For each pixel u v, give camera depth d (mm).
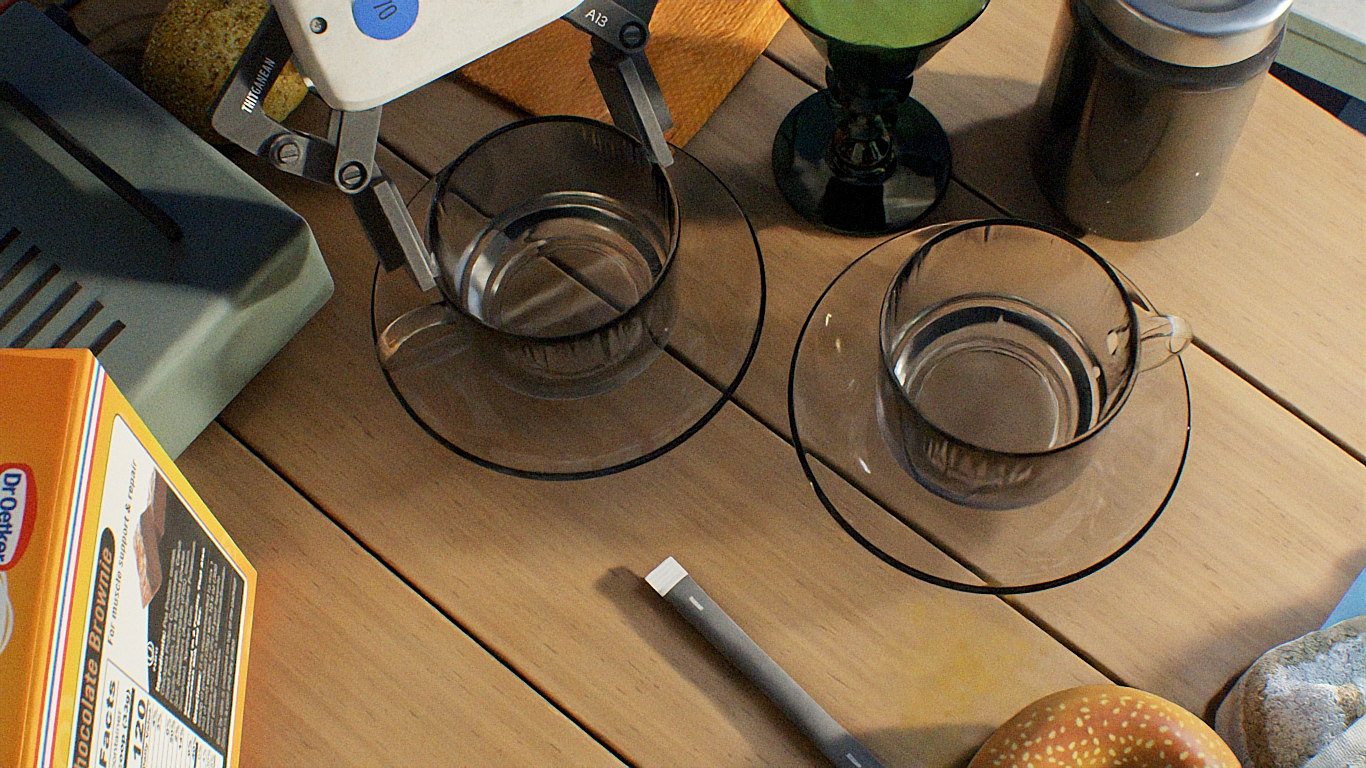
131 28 709
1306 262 647
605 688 588
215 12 666
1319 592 593
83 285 593
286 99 670
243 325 603
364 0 533
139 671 482
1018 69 686
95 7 715
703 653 592
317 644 597
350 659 595
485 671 592
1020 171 667
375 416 632
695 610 592
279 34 544
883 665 589
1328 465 613
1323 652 573
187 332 584
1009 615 594
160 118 621
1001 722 579
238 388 626
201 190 607
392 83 547
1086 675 584
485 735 583
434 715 586
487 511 616
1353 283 643
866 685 586
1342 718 540
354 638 598
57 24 647
